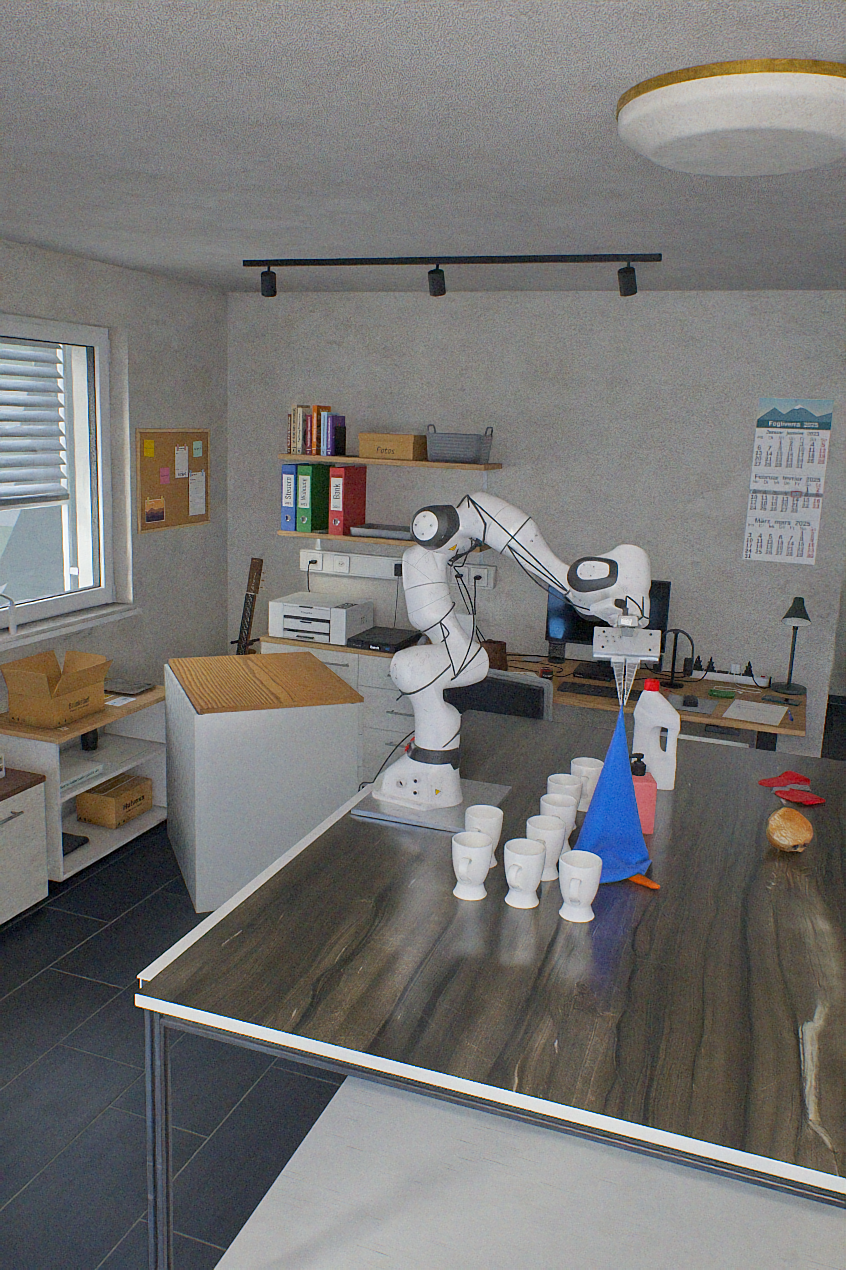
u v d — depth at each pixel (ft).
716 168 6.406
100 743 14.605
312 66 5.652
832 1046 5.198
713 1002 5.551
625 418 15.059
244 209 9.813
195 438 16.499
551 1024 5.290
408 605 8.036
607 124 6.528
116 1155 8.296
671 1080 4.877
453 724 7.987
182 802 12.965
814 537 14.418
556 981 5.697
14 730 12.436
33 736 12.316
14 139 7.509
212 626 17.663
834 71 5.261
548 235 10.546
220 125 6.913
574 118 6.428
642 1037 5.209
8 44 5.496
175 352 15.792
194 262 13.588
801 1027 5.352
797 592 14.643
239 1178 8.102
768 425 14.368
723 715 13.116
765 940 6.246
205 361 16.586
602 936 6.215
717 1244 6.690
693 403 14.684
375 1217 6.800
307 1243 6.566
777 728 12.710
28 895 11.838
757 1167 4.405
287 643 16.049
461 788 8.471
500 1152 7.448
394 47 5.308
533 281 14.117
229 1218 7.698
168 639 16.457
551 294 15.116
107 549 15.174
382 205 9.361
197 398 16.487
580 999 5.529
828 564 14.430
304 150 7.490
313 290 16.221
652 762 8.730
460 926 6.267
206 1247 7.424
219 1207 7.800
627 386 14.967
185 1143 8.462
